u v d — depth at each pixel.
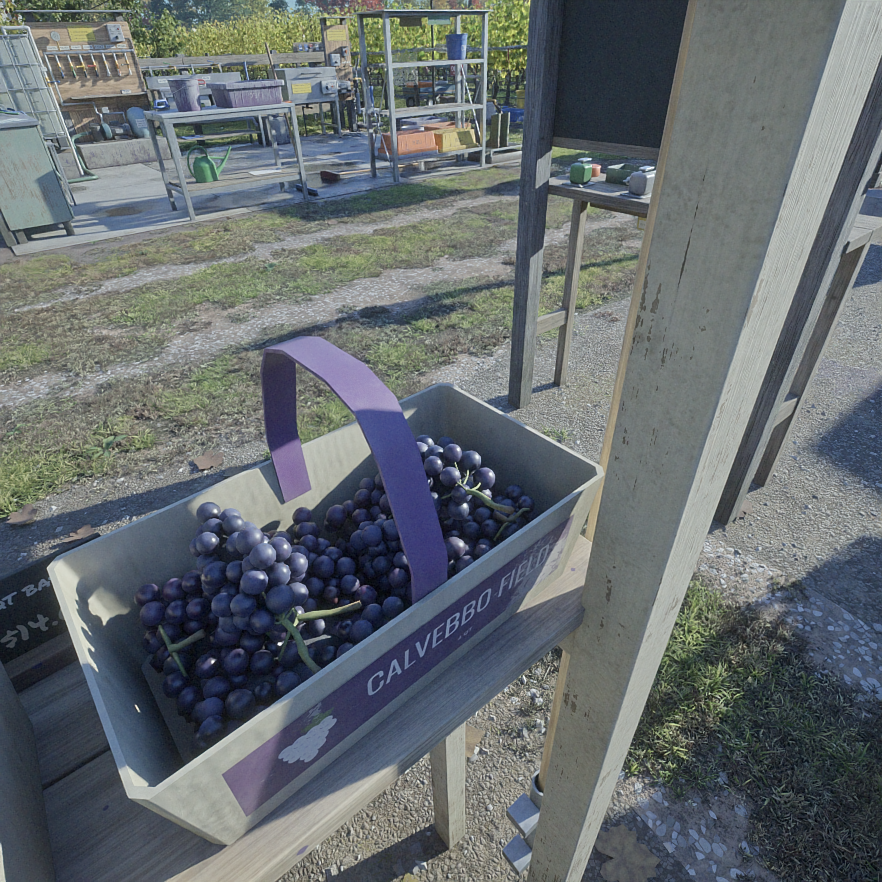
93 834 0.288
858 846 1.035
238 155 8.126
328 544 0.369
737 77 0.197
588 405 2.304
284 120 8.783
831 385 2.381
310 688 0.248
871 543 1.644
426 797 1.125
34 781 0.294
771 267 0.222
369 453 0.434
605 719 0.429
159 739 0.293
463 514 0.340
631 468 0.308
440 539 0.275
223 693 0.290
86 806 0.299
